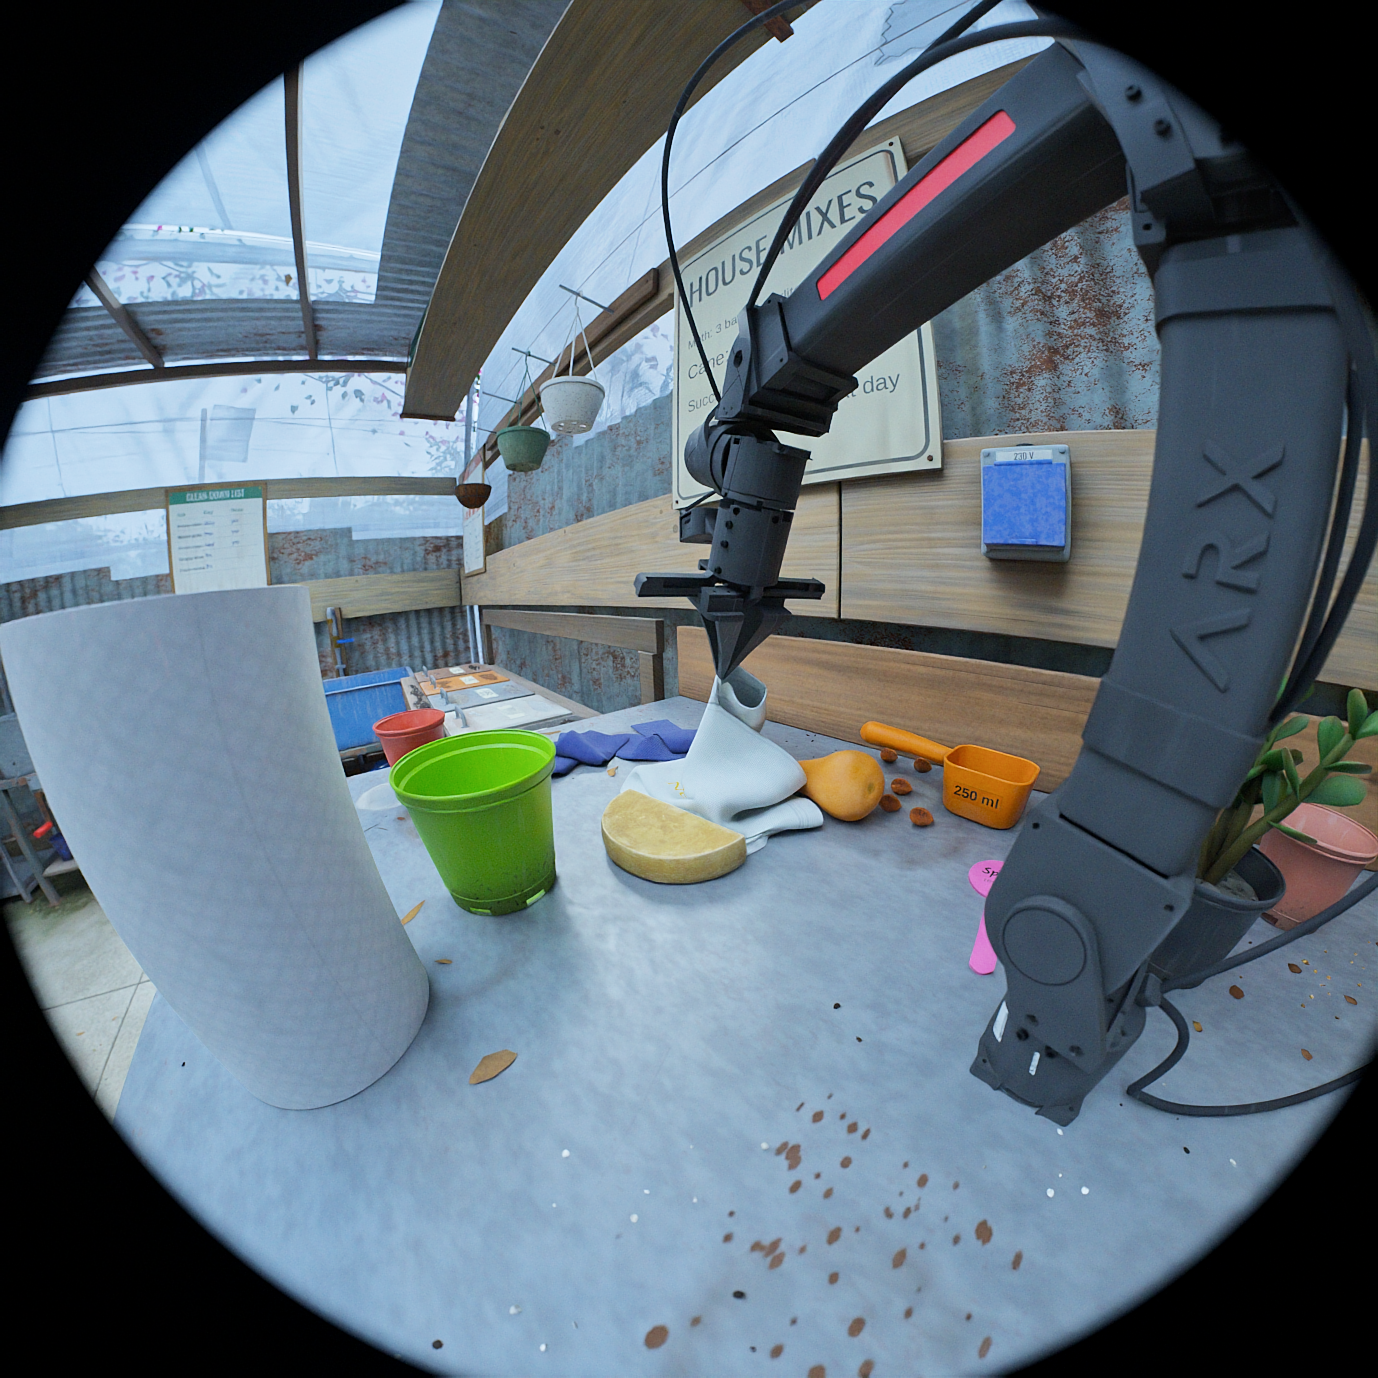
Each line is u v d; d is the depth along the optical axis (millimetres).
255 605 95
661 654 852
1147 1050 109
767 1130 120
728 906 268
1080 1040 84
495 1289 50
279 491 1434
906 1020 168
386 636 2101
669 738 534
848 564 548
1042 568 373
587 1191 91
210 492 1161
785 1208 87
